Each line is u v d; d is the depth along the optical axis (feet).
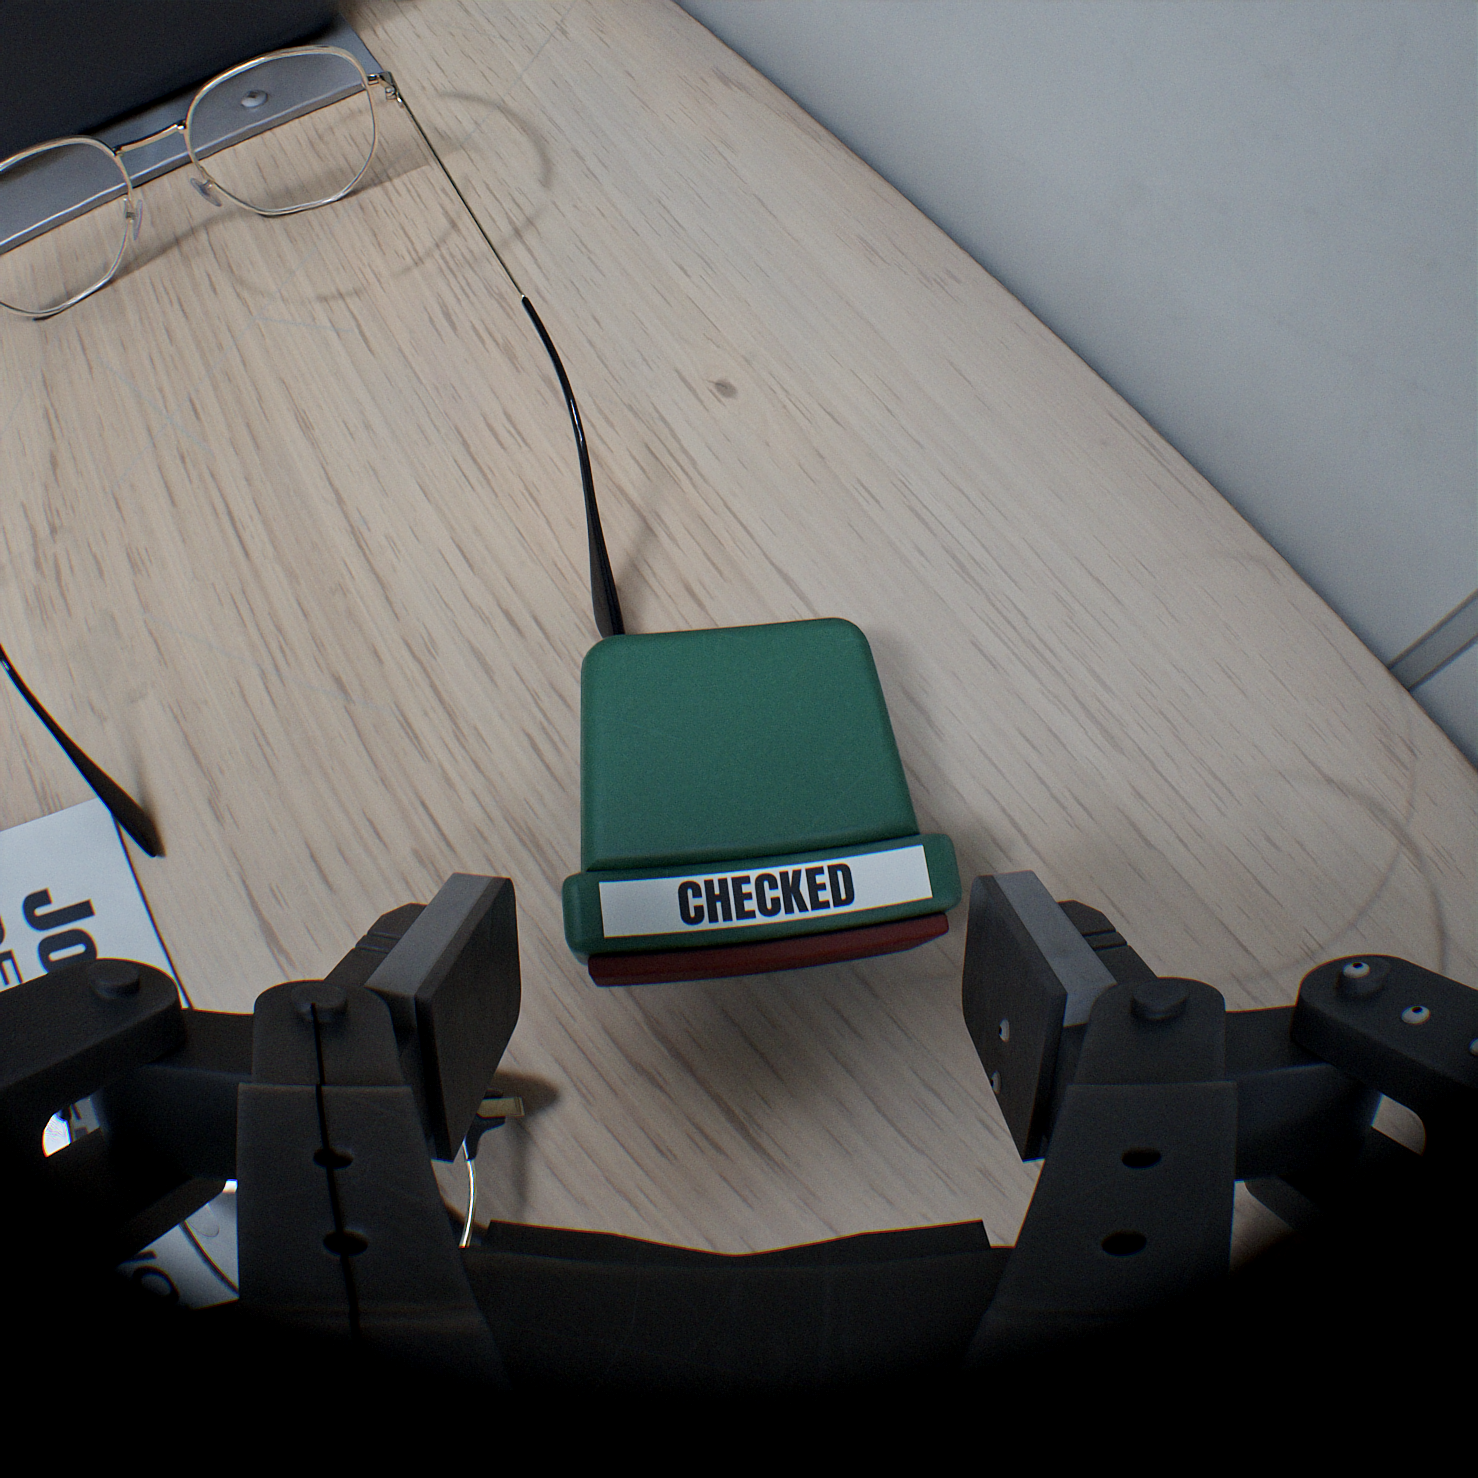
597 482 0.726
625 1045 0.467
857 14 0.904
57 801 0.518
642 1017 0.480
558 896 0.529
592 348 0.806
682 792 0.506
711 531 0.705
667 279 0.857
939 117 0.872
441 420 0.752
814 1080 0.455
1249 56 0.588
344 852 0.533
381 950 0.297
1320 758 0.583
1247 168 0.624
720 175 0.944
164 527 0.670
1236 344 0.687
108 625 0.612
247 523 0.680
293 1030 0.206
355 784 0.564
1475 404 0.518
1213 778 0.581
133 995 0.202
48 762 0.535
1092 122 0.729
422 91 1.006
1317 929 0.495
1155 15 0.640
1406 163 0.514
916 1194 0.399
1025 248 0.847
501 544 0.688
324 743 0.580
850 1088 0.451
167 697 0.584
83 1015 0.182
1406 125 0.505
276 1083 0.177
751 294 0.851
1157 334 0.754
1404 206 0.526
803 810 0.501
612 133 0.975
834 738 0.530
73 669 0.585
